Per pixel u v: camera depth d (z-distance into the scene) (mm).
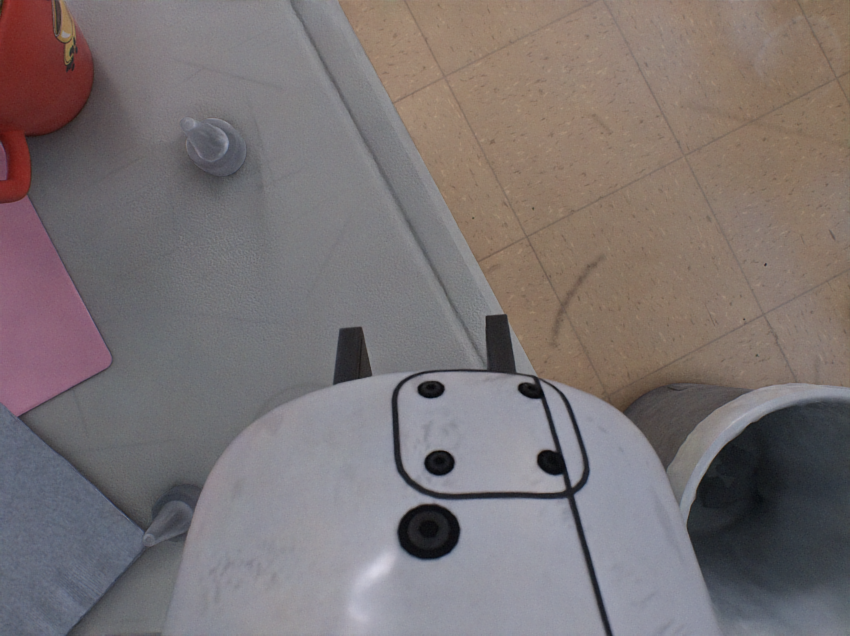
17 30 297
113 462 403
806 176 1147
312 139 402
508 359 116
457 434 86
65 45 340
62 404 403
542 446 86
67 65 349
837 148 1147
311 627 69
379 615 69
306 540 78
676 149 1144
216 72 401
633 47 1141
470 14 1138
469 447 84
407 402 91
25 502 397
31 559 397
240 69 401
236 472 93
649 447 99
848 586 849
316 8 401
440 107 1139
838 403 752
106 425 403
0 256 400
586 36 1140
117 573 398
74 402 403
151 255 402
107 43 400
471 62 1139
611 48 1141
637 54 1141
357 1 1136
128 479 404
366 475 82
